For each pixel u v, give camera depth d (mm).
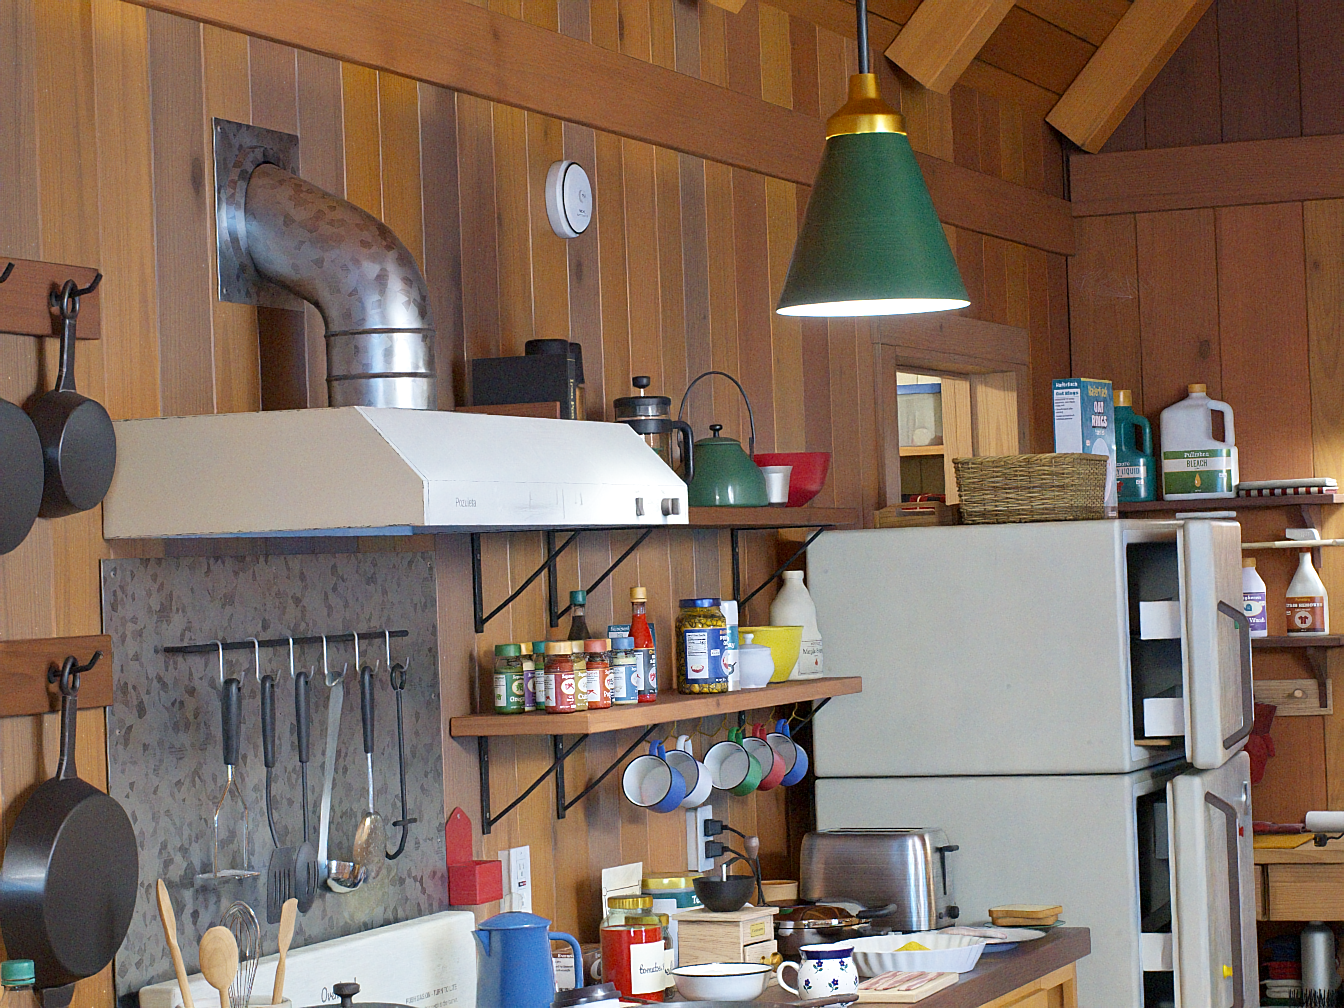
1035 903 6480
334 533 4984
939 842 6332
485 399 5367
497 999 4959
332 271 4704
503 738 5535
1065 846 6459
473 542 5447
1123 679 6424
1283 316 8768
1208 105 8838
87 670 4213
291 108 4938
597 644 5420
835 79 7253
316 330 4982
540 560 5703
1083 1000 6446
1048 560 6473
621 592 6026
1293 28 8761
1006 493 6598
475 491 4380
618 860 5964
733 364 6602
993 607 6510
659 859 6142
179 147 4630
